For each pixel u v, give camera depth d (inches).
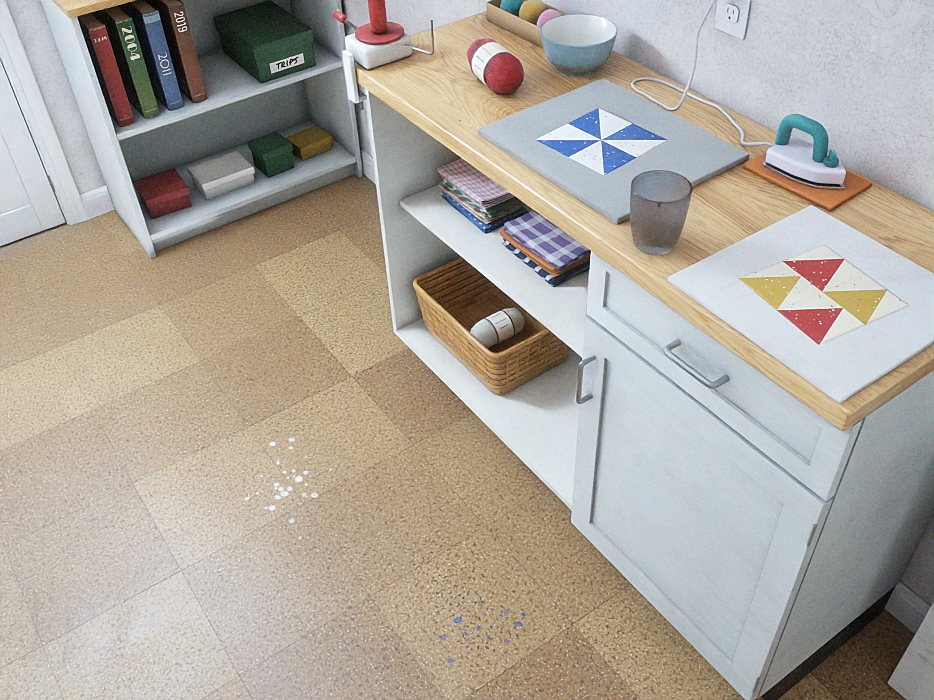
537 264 75.39
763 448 51.27
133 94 103.90
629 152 60.32
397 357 97.99
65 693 71.24
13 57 103.95
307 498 84.41
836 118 58.76
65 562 80.26
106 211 120.76
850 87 56.96
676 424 57.83
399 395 93.77
